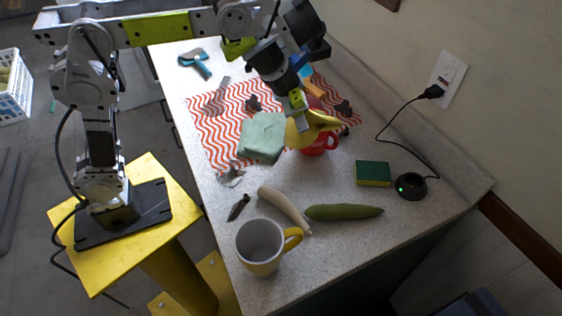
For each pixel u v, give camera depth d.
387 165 0.726
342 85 0.964
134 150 2.011
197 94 0.950
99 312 1.382
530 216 0.579
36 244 1.600
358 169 0.720
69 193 1.802
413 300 1.112
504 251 0.663
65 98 0.437
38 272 1.505
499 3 0.498
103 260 0.644
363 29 0.835
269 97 0.932
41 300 1.420
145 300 1.411
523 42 0.486
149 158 0.823
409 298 1.134
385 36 0.767
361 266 0.609
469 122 0.630
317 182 0.727
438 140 0.699
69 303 1.410
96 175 0.554
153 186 0.752
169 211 0.706
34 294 1.438
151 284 1.457
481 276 0.753
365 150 0.788
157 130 2.127
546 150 0.512
